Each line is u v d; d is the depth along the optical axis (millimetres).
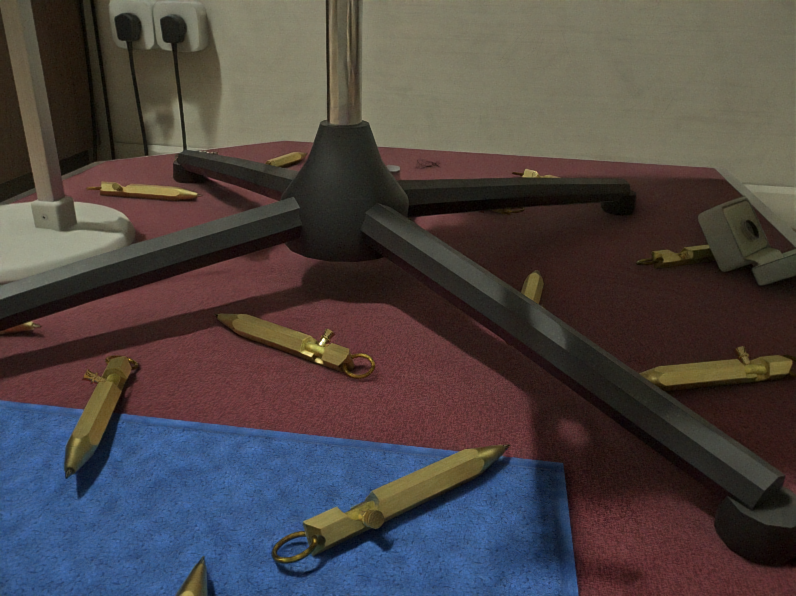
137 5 1238
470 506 333
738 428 403
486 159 986
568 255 650
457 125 1276
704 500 346
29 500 328
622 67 1191
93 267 450
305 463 358
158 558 298
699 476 327
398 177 885
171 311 521
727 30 1143
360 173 521
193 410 405
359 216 513
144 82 1338
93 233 607
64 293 440
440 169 928
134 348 469
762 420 412
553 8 1171
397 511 318
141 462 356
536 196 671
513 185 652
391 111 1285
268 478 347
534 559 303
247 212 509
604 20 1166
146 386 427
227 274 588
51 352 461
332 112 519
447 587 288
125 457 359
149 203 760
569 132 1249
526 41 1199
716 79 1175
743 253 603
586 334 506
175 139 1375
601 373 366
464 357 470
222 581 288
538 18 1181
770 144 1203
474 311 433
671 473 365
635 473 364
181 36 1230
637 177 918
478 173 914
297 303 540
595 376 367
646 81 1194
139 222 702
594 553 312
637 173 937
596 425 402
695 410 419
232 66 1298
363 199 517
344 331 500
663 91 1196
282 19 1249
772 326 526
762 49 1146
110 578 288
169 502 330
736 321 532
